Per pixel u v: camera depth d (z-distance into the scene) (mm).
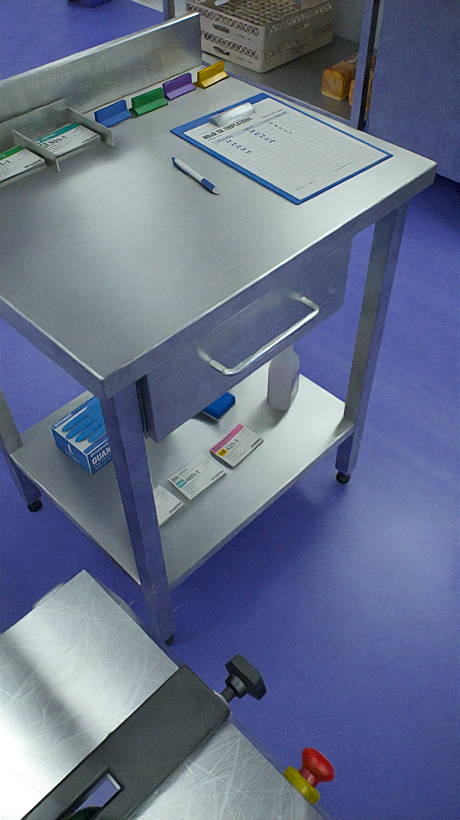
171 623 1476
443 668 1507
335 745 1405
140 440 1018
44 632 629
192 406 1039
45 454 1593
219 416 1641
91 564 1684
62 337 893
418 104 2479
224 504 1497
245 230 1048
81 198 1112
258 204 1095
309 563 1680
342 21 3338
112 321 912
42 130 1251
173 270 984
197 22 1385
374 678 1494
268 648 1541
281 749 1401
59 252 1016
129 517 1163
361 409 1614
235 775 549
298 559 1687
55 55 3723
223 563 1682
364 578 1652
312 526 1749
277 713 1448
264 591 1632
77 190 1128
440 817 1318
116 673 604
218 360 1022
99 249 1019
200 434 1628
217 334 984
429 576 1654
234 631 1568
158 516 1469
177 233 1045
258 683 636
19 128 1216
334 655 1529
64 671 605
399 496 1807
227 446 1593
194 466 1556
